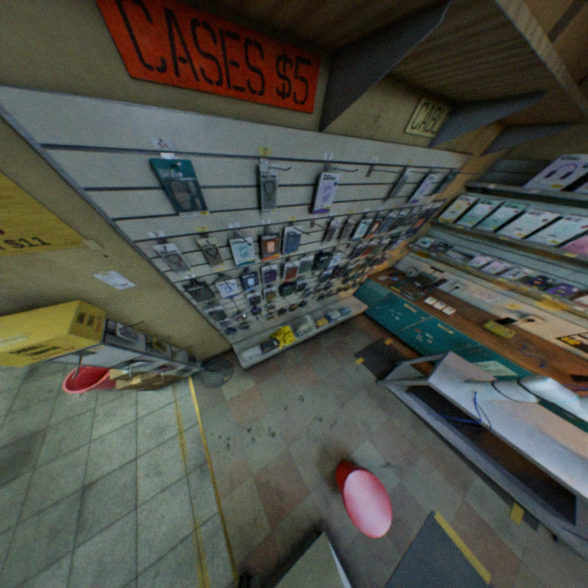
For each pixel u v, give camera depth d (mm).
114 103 286
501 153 1082
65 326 386
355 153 576
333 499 1066
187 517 985
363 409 1459
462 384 1072
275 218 643
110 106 287
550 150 991
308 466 1173
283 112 412
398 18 267
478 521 1029
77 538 914
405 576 878
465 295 1660
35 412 1324
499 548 960
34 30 224
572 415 709
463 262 1402
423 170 825
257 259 788
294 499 1057
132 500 1021
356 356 1846
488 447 1144
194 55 290
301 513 1017
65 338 377
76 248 441
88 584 821
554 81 420
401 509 1049
